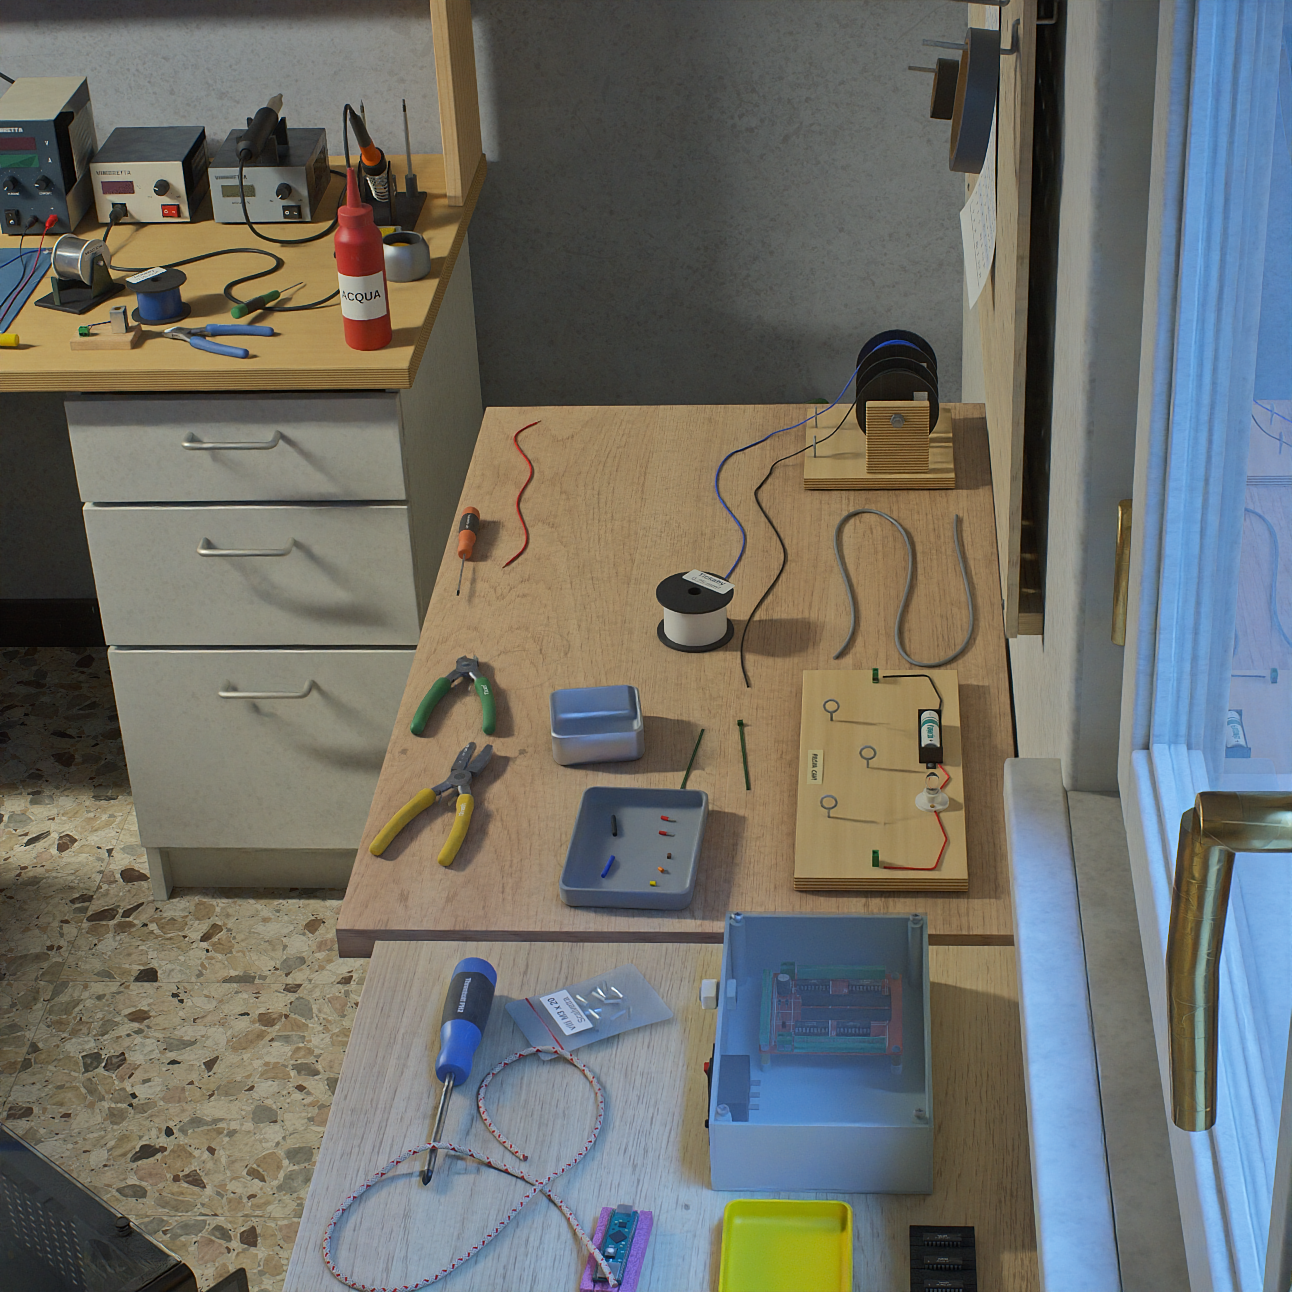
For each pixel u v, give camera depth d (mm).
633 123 3412
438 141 3444
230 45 3398
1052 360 1731
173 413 2939
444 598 2400
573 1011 1830
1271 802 747
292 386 2888
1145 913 1413
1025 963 1481
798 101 3381
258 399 2924
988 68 1626
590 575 2425
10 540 3803
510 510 2543
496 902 1995
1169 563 1424
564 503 2550
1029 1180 1678
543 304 3552
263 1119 2948
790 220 3465
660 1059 1797
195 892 3328
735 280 3514
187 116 3452
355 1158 1725
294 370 2878
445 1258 1641
